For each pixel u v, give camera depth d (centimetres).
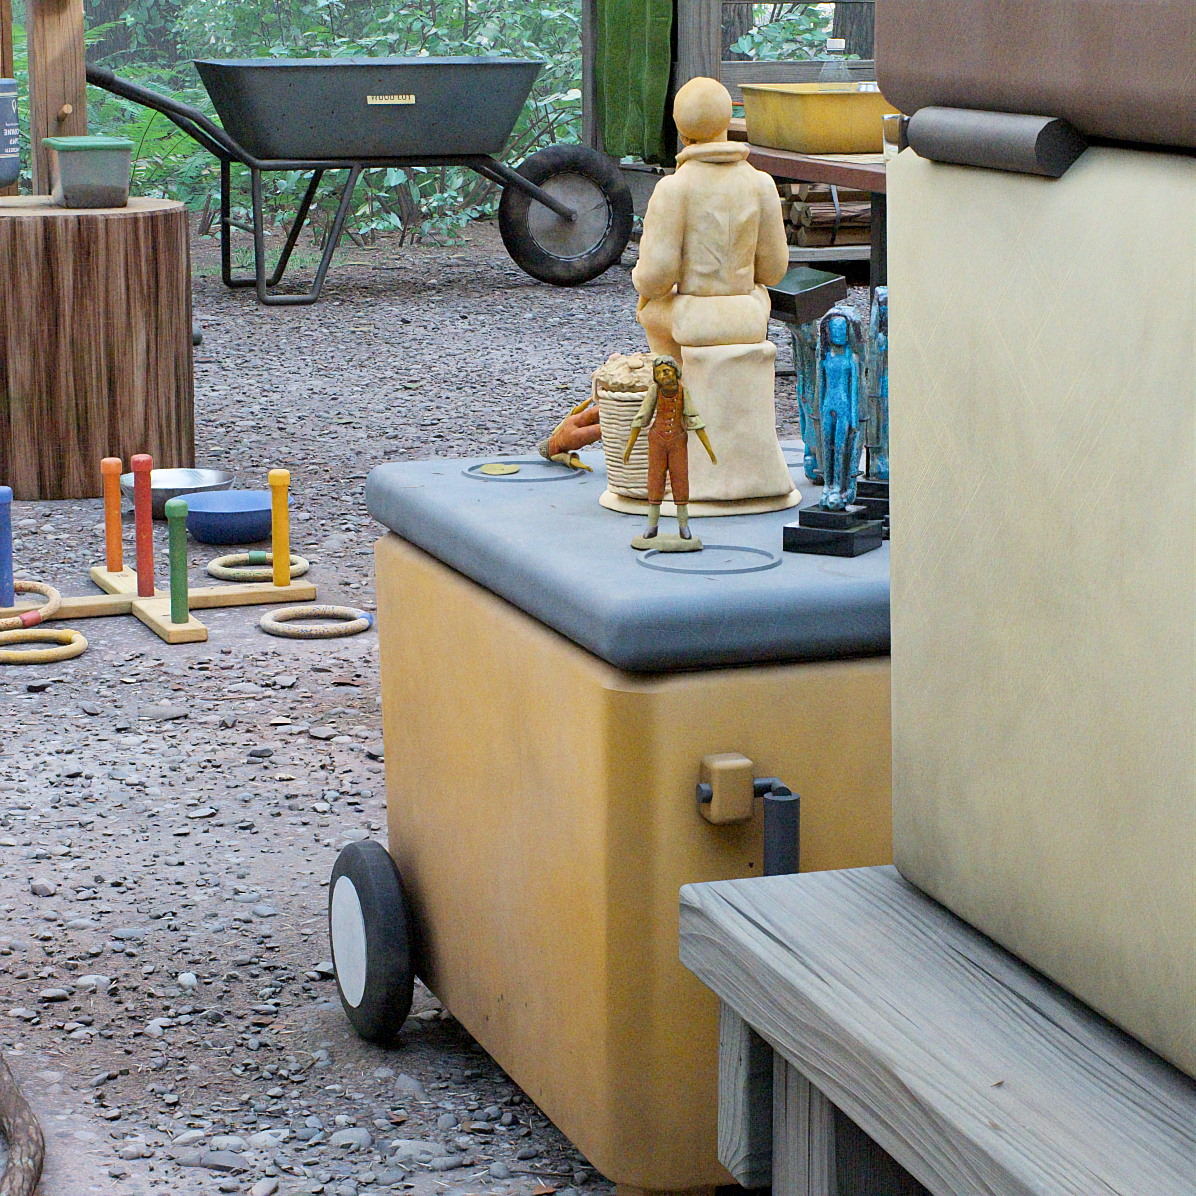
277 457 522.6
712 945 132.2
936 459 126.5
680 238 208.7
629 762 186.6
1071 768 116.7
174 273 486.0
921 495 128.3
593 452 240.2
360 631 381.6
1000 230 118.8
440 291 798.9
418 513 221.9
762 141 614.4
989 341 120.6
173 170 1120.7
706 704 186.1
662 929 188.6
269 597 397.9
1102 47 109.6
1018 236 117.3
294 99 750.9
